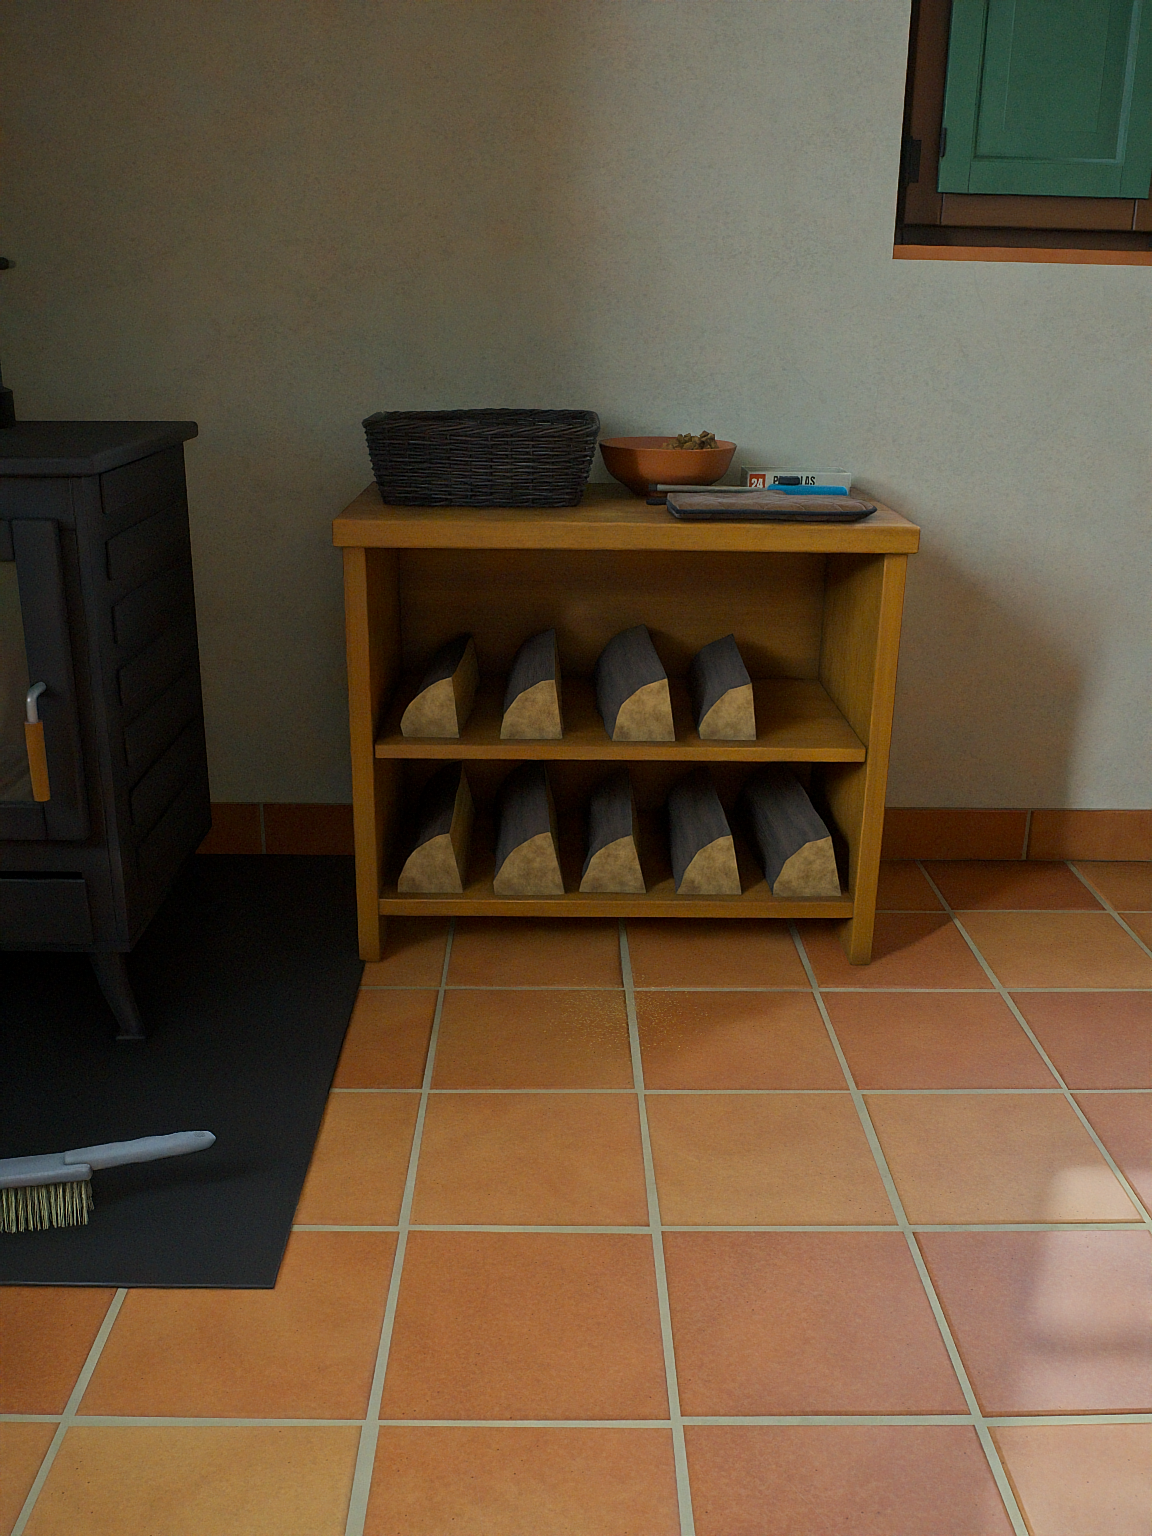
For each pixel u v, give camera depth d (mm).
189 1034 1703
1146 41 1954
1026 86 1974
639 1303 1262
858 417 2054
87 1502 1037
